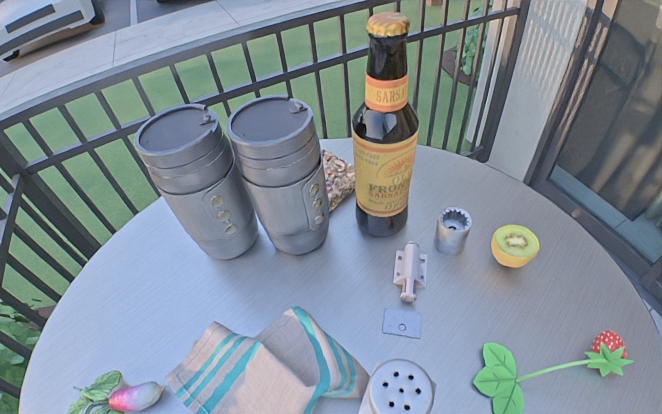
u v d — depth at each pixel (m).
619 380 0.258
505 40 1.467
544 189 1.724
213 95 1.029
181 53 0.898
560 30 1.259
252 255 0.392
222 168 0.306
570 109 1.411
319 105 1.226
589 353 0.264
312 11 1.000
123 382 0.302
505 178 0.436
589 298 0.314
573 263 0.342
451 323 0.316
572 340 0.289
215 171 0.300
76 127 0.896
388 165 0.306
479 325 0.311
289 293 0.354
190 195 0.301
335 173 0.443
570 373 0.271
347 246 0.388
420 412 0.187
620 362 0.249
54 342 0.334
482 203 0.411
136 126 0.974
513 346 0.294
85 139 0.930
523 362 0.283
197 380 0.288
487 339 0.301
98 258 0.410
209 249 0.367
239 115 0.301
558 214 0.388
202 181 0.296
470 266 0.355
